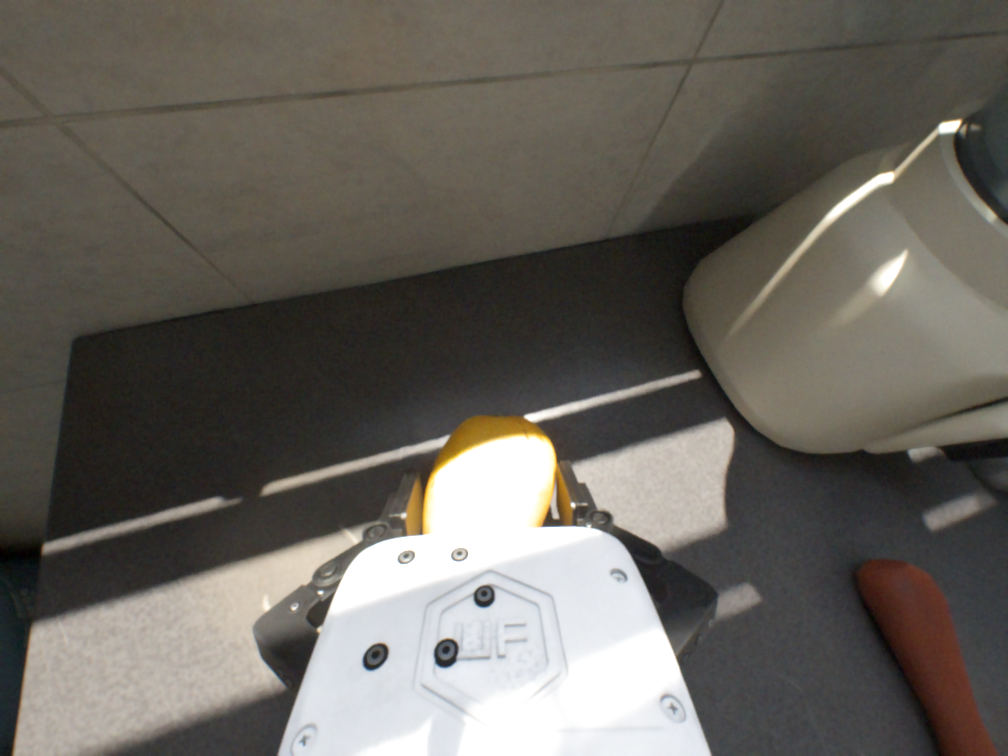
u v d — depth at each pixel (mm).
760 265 230
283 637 120
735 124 248
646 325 297
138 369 250
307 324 273
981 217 149
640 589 111
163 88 146
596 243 325
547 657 91
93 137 155
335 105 169
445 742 75
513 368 273
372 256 268
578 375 276
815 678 216
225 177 186
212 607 205
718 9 177
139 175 173
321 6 137
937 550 250
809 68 223
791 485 258
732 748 201
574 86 193
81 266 209
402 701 83
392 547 127
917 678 205
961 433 190
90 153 160
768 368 236
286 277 263
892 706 214
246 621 204
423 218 248
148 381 248
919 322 170
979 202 152
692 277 291
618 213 302
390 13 145
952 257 161
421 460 243
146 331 260
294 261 251
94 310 241
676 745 75
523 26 161
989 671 225
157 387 247
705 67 203
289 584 212
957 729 194
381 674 89
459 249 288
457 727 77
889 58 233
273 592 210
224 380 252
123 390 244
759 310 233
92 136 154
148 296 243
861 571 228
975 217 151
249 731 187
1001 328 157
